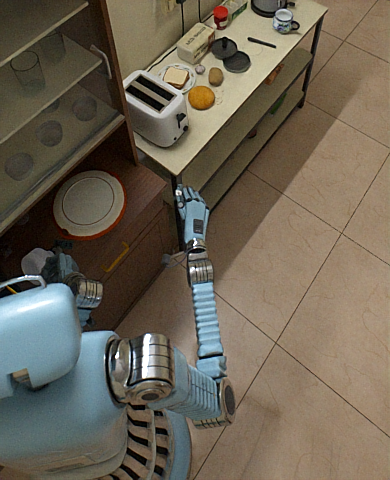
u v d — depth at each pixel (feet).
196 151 6.189
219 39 7.375
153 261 6.937
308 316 7.290
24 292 2.863
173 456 5.543
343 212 8.392
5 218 4.489
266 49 7.390
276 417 6.465
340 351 6.978
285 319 7.265
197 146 6.239
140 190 5.812
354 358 6.918
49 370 2.588
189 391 3.327
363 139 9.389
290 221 8.290
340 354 6.952
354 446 6.256
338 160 9.081
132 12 6.299
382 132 9.494
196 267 4.394
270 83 8.270
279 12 7.580
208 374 3.927
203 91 6.620
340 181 8.790
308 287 7.568
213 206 8.057
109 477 3.965
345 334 7.124
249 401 6.586
